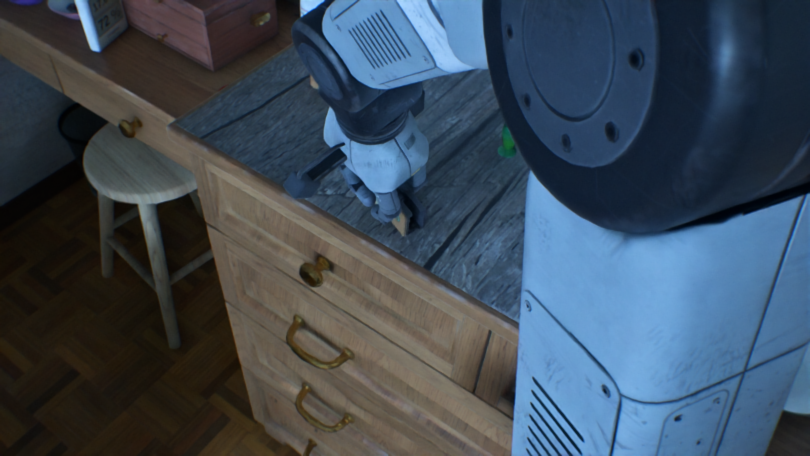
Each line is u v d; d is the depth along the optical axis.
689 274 0.166
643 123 0.143
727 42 0.120
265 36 1.141
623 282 0.182
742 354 0.194
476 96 0.880
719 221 0.160
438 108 0.860
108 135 1.468
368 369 0.924
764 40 0.118
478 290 0.667
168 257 1.814
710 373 0.192
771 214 0.163
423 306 0.748
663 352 0.182
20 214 1.872
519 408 0.270
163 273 1.496
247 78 0.884
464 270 0.684
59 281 1.744
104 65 1.090
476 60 0.236
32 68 1.245
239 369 1.597
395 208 0.618
